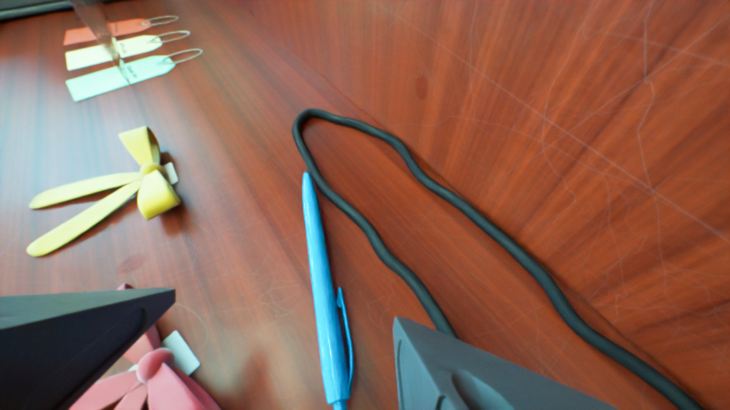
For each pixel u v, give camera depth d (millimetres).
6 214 173
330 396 110
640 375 119
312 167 190
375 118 229
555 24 98
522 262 150
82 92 255
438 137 176
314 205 167
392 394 118
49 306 60
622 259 116
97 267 152
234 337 131
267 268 152
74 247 159
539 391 50
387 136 211
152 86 264
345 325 129
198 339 130
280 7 284
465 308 140
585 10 90
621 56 88
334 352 118
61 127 225
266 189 187
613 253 118
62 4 369
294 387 119
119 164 200
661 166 92
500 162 145
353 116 237
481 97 137
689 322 106
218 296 143
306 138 219
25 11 354
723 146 79
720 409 111
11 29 340
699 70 76
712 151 81
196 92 258
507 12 109
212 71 281
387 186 189
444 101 158
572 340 131
